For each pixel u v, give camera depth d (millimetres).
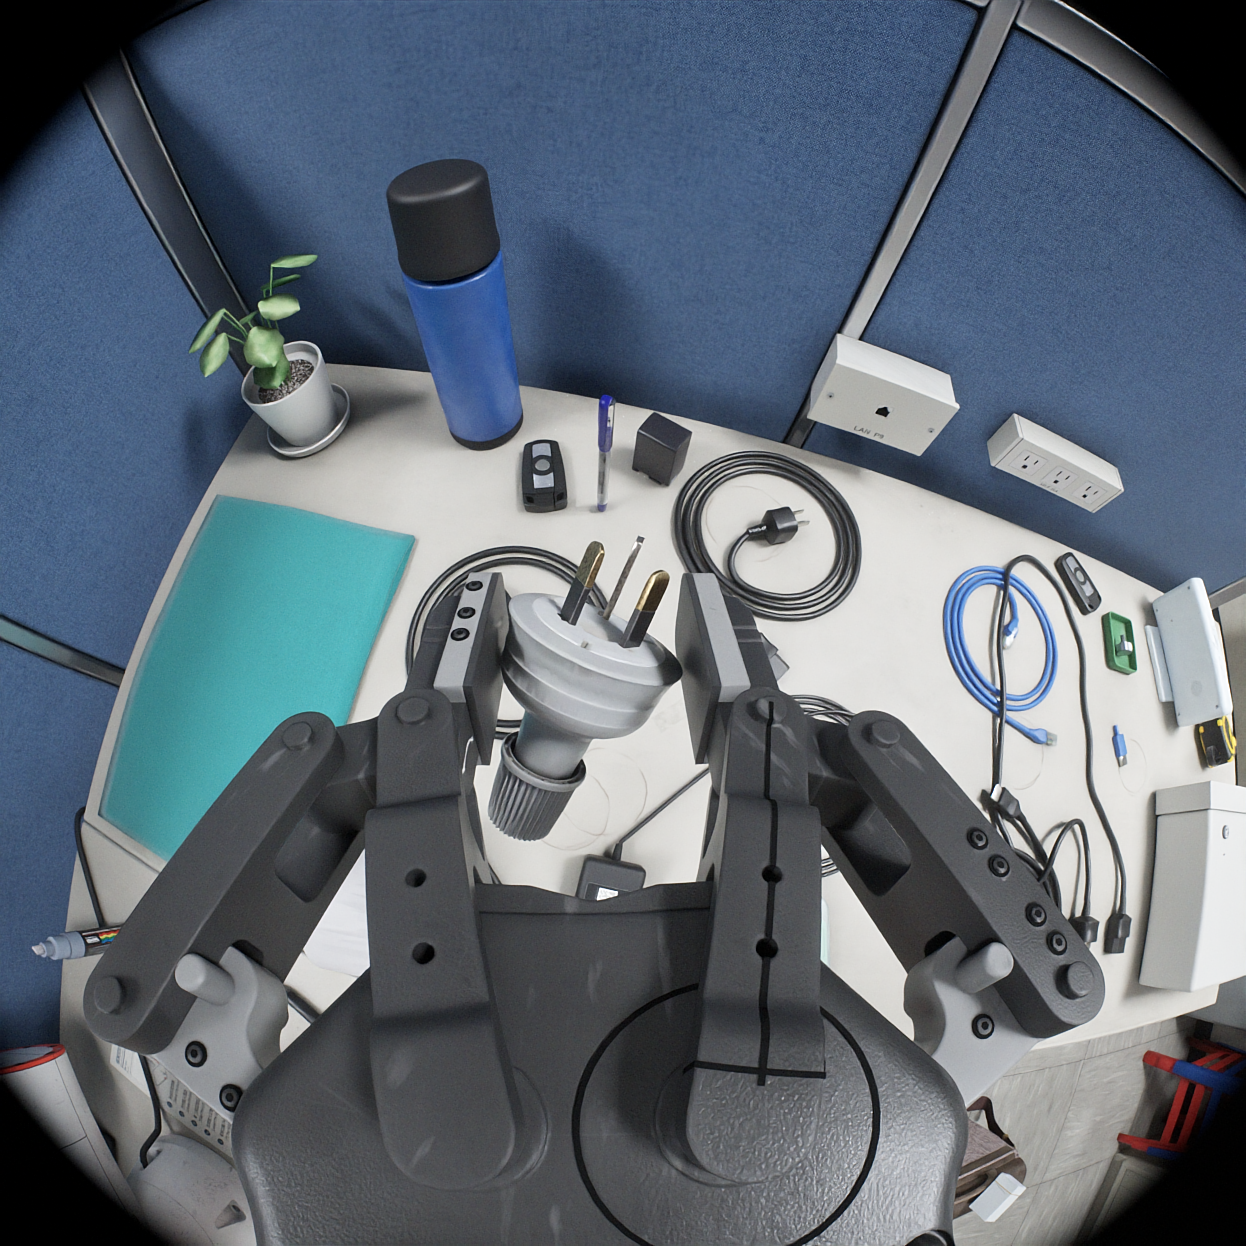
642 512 477
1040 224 239
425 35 205
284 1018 52
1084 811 405
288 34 185
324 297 460
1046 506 503
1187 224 171
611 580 453
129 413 369
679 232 349
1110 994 336
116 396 345
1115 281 245
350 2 171
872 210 286
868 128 229
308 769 68
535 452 477
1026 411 400
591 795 393
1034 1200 692
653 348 474
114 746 359
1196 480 361
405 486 472
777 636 446
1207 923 283
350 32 194
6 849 267
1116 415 352
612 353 491
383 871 52
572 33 206
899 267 324
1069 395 361
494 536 460
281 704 391
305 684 398
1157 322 252
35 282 206
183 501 486
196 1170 210
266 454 479
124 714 370
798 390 478
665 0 178
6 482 247
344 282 439
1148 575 529
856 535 480
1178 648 442
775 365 457
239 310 467
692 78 228
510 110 265
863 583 469
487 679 98
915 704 433
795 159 268
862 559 478
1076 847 392
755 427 545
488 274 318
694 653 103
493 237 301
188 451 471
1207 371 257
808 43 186
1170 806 381
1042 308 300
